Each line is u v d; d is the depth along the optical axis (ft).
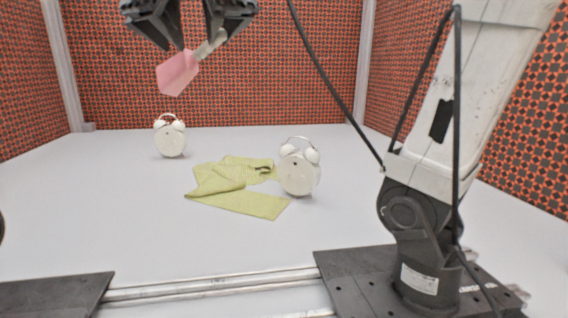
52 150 2.939
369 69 4.002
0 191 2.008
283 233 1.539
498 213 1.764
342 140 3.408
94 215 1.704
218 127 4.039
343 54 4.013
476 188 2.117
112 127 3.831
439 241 0.921
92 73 3.587
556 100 1.696
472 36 0.679
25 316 0.892
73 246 1.417
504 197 1.977
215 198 1.914
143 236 1.503
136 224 1.614
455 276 0.860
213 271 1.255
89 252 1.374
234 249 1.404
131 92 3.730
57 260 1.317
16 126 2.745
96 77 3.608
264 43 3.799
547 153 1.757
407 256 0.912
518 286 1.097
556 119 1.700
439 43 2.632
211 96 3.908
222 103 3.962
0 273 1.234
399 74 3.285
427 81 2.816
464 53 0.698
